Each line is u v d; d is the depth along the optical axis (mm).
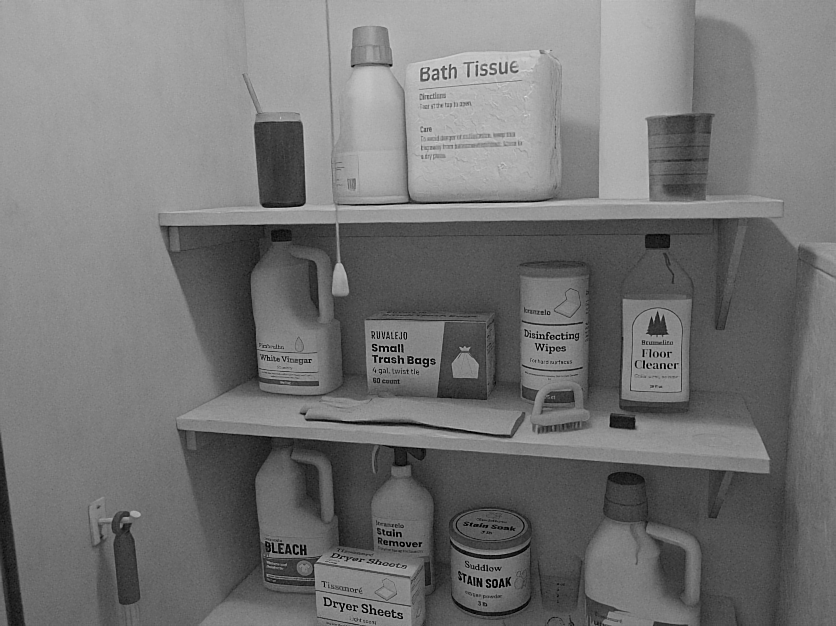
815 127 1069
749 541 1193
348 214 983
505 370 1260
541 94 984
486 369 1148
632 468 1227
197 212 1046
